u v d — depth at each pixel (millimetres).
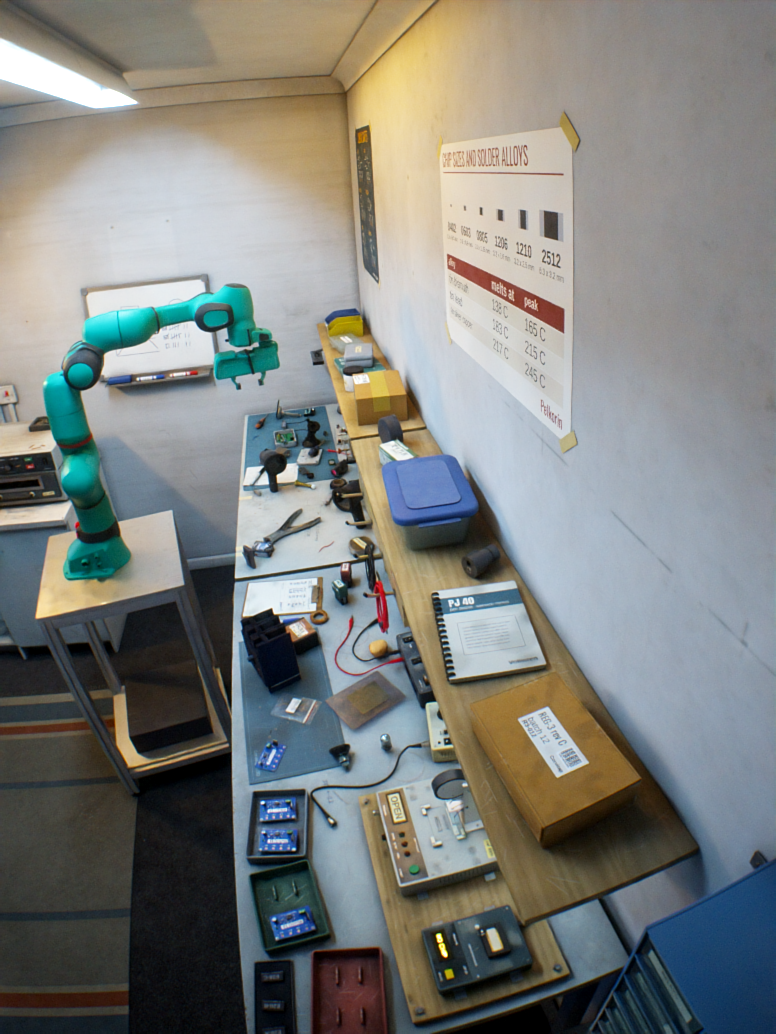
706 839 504
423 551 1124
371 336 2553
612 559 697
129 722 1696
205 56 1787
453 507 1111
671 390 554
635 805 582
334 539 1833
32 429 2263
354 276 2806
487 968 613
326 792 975
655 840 532
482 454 1187
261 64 2057
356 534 1858
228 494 2898
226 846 1481
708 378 498
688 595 545
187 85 2306
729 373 470
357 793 975
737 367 460
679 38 468
